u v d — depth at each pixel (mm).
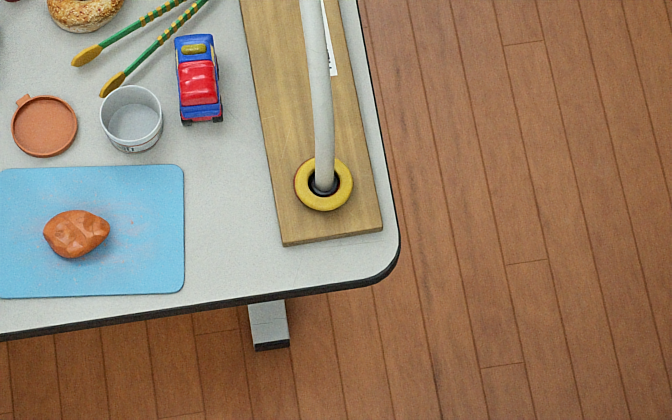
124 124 1825
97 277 1760
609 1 2734
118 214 1785
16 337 1756
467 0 2730
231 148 1821
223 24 1875
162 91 1844
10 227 1778
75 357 2501
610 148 2640
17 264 1763
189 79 1763
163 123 1830
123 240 1775
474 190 2610
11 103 1835
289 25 1856
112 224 1781
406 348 2516
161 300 1757
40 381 2486
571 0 2733
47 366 2495
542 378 2504
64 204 1788
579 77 2684
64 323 1746
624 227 2593
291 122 1814
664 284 2561
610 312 2543
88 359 2500
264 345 2455
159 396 2482
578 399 2493
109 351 2505
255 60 1840
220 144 1822
